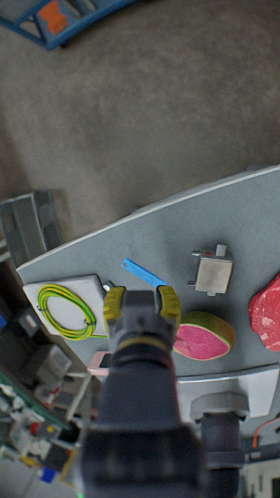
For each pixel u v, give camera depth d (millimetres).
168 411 71
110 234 291
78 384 2238
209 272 251
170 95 771
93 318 342
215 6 452
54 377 1624
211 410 360
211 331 255
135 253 296
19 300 1699
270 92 645
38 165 1065
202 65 663
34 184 1128
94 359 402
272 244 244
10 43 660
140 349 113
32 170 1088
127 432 64
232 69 639
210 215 248
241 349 337
